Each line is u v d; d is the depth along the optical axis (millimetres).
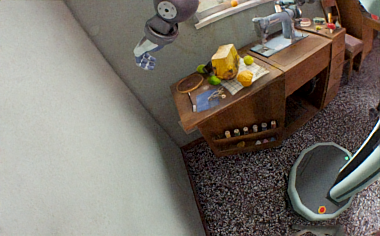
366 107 588
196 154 1404
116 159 500
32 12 288
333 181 434
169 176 851
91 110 504
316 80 780
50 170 232
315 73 645
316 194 466
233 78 652
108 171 424
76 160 326
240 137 853
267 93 651
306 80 661
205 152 1371
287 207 664
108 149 488
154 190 609
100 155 432
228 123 856
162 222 497
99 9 655
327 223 388
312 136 883
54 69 378
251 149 1027
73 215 216
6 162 131
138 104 1028
